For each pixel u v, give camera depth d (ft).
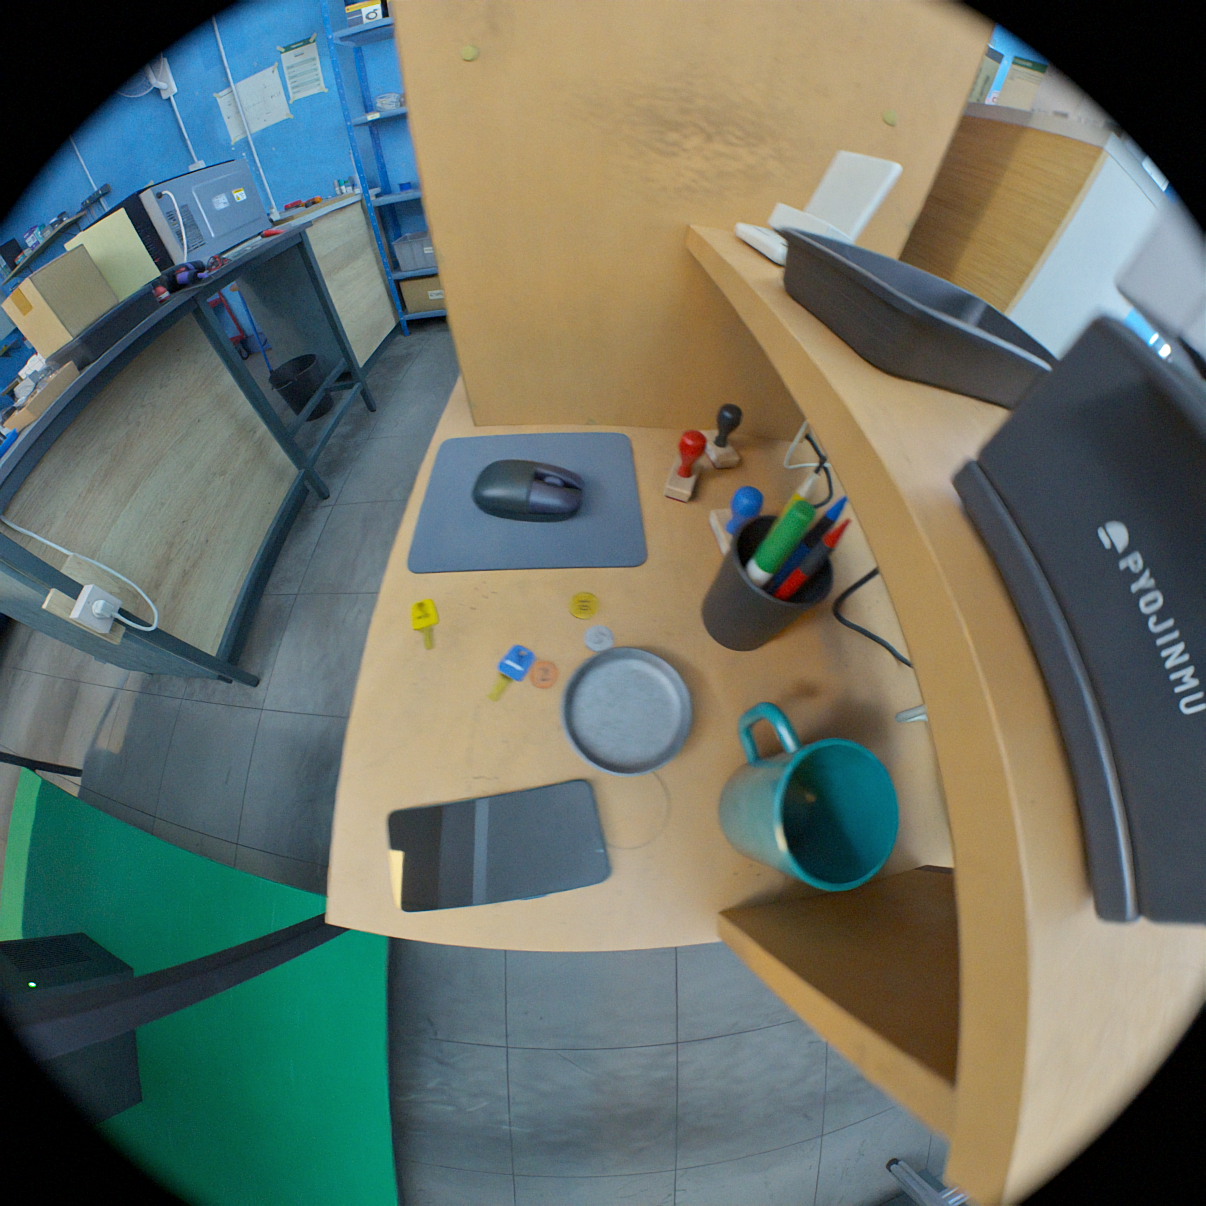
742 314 0.507
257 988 1.399
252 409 2.924
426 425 4.766
